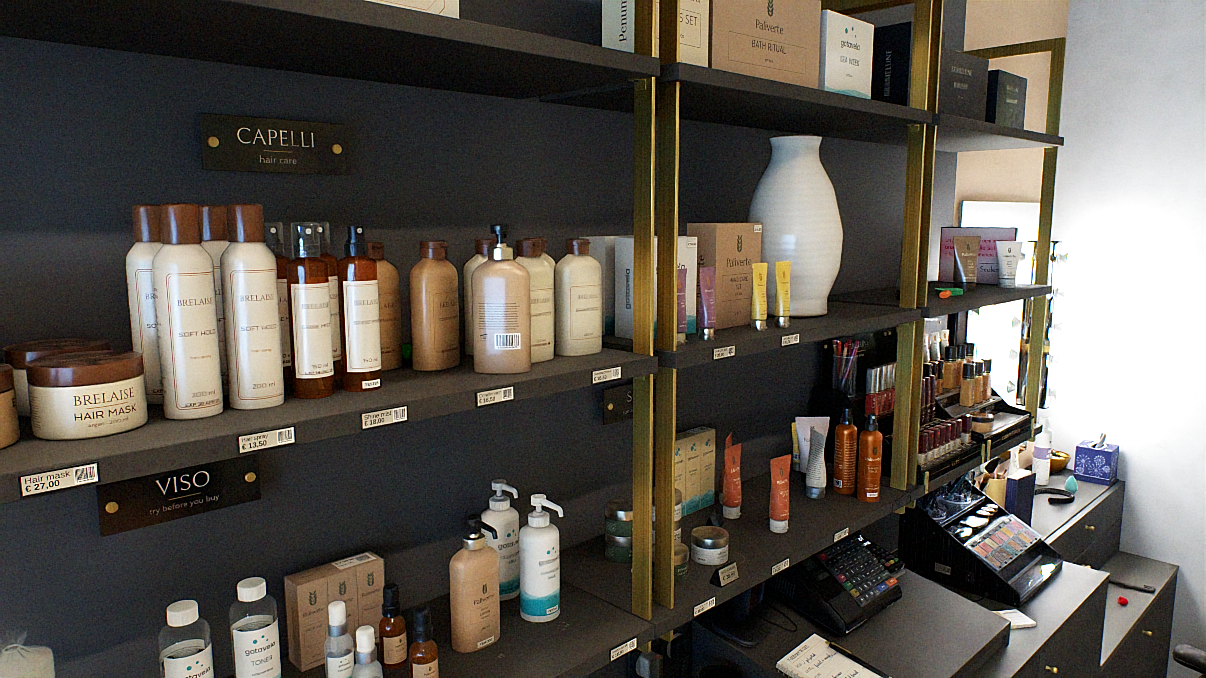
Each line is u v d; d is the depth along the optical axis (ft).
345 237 3.432
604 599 3.917
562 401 4.392
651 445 3.603
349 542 3.591
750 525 4.846
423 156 3.651
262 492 3.296
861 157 6.323
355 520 3.600
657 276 3.667
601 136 4.392
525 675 3.271
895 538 7.444
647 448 3.607
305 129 3.200
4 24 2.409
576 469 4.518
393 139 3.540
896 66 5.456
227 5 2.199
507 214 4.008
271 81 3.154
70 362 2.242
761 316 4.224
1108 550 9.190
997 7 7.969
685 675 5.420
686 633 5.331
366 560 3.479
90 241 2.788
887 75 5.508
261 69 3.124
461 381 2.985
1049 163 6.894
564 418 4.415
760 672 4.985
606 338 4.020
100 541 2.904
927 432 5.791
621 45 3.761
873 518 5.074
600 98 3.963
